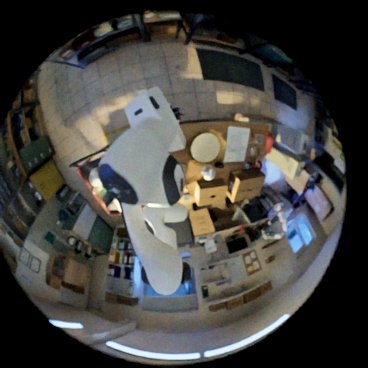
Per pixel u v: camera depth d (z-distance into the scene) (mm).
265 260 1400
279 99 723
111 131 1253
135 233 251
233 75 718
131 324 761
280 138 904
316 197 1142
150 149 128
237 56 441
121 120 1175
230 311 847
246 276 1357
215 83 862
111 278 1752
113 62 573
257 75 580
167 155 176
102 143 1348
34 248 627
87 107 944
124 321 790
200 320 868
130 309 1184
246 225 1777
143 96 141
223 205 2436
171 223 2414
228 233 1895
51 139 1064
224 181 839
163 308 1256
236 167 807
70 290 911
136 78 816
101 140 1316
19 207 521
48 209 1291
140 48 481
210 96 1000
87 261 1949
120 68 670
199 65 698
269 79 531
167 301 1390
